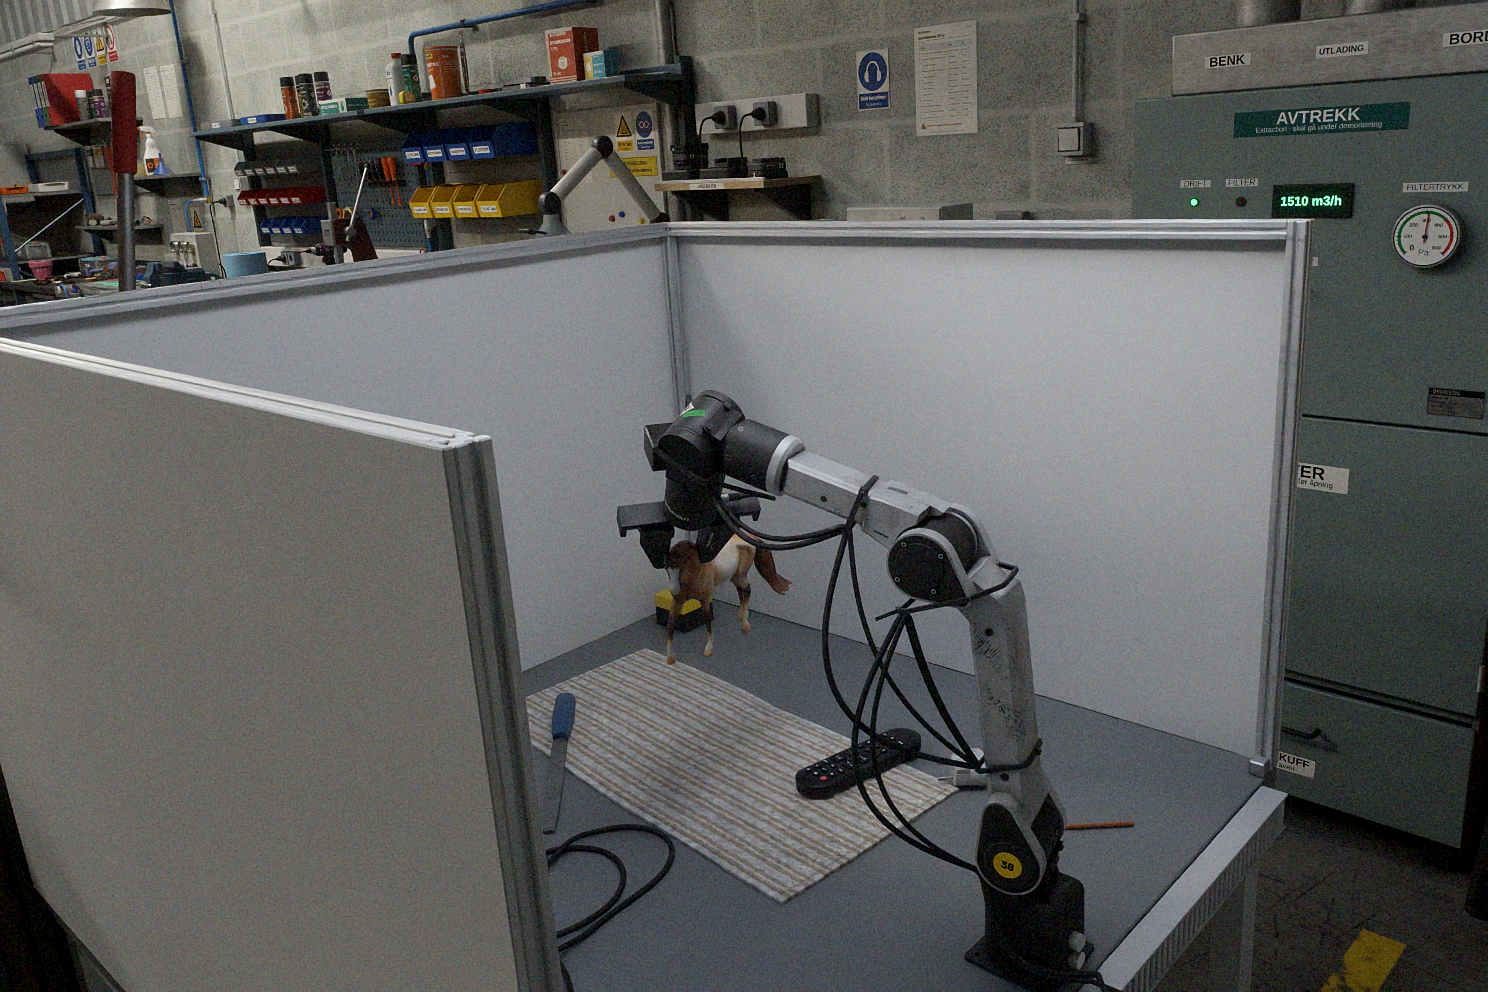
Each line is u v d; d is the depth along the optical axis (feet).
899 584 3.381
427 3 16.408
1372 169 6.806
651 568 6.502
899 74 11.337
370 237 18.907
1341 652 7.617
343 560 1.946
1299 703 7.897
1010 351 5.007
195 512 2.343
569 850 4.392
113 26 24.210
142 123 24.393
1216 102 7.320
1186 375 4.509
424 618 1.805
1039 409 4.981
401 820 2.043
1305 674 7.881
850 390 5.659
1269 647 4.499
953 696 5.388
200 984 3.170
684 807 4.607
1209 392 4.464
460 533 1.689
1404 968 6.820
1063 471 4.976
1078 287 4.722
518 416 5.698
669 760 4.967
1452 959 6.866
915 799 4.556
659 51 13.238
